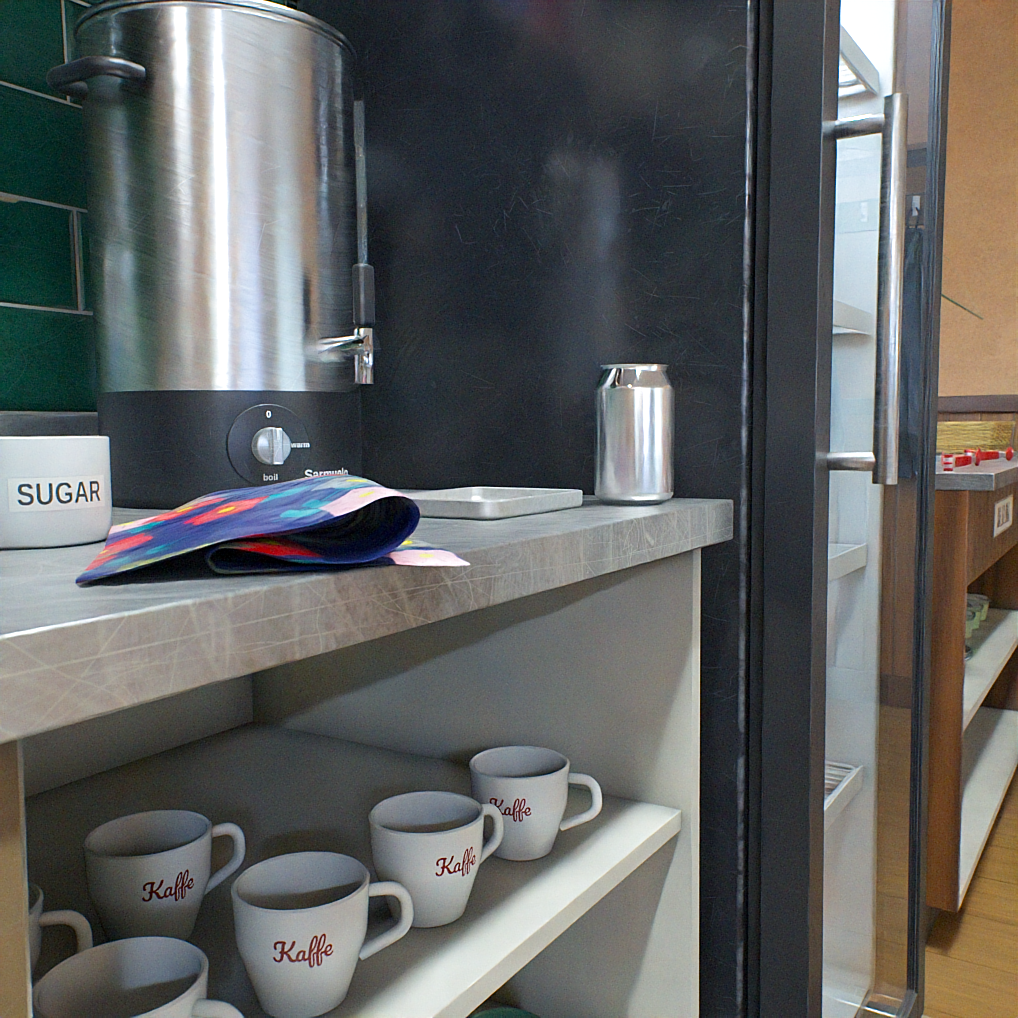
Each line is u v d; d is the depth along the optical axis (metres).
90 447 0.568
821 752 0.962
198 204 0.791
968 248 3.254
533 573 0.594
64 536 0.556
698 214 0.949
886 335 0.900
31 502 0.545
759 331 0.939
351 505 0.450
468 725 1.029
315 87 0.831
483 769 0.844
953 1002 1.704
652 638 0.911
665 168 0.963
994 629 2.687
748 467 0.949
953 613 1.765
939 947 1.880
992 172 3.202
